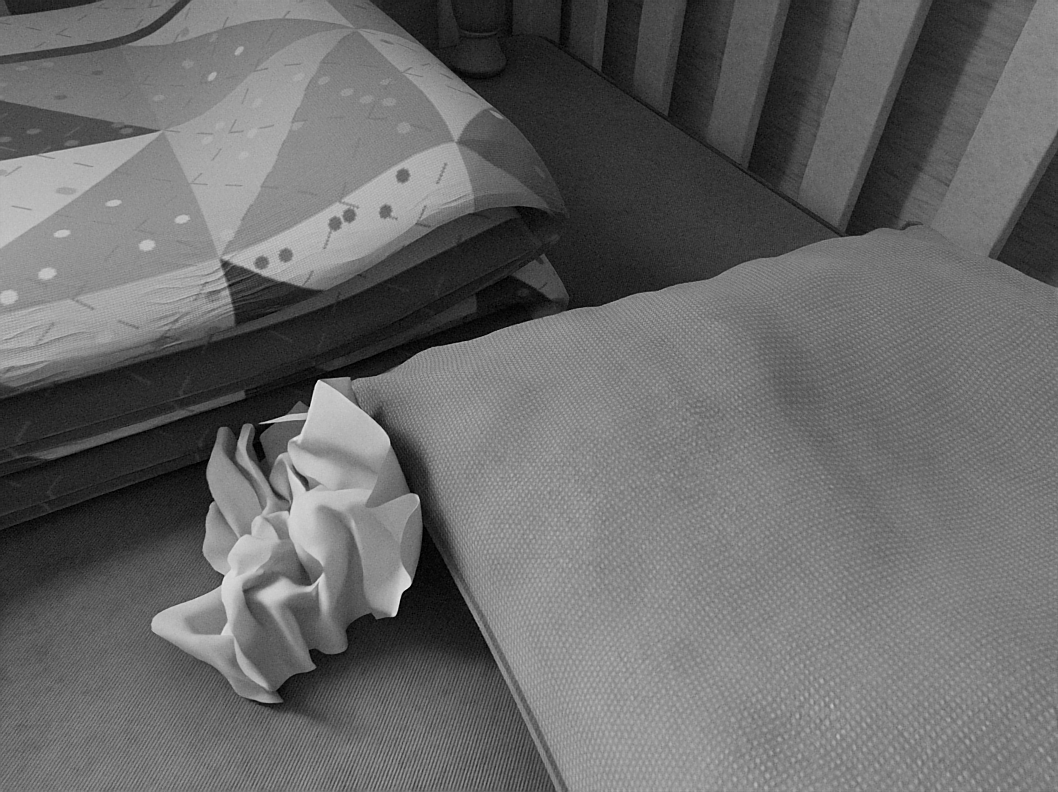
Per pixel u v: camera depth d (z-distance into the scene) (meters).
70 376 0.369
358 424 0.354
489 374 0.362
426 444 0.354
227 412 0.430
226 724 0.335
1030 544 0.293
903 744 0.228
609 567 0.287
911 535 0.292
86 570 0.386
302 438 0.364
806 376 0.341
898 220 0.673
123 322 0.382
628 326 0.366
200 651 0.332
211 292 0.398
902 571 0.274
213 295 0.398
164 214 0.429
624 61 0.918
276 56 0.502
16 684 0.345
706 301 0.362
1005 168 0.534
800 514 0.289
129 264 0.400
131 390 0.390
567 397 0.341
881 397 0.342
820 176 0.668
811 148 0.727
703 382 0.334
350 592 0.365
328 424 0.359
